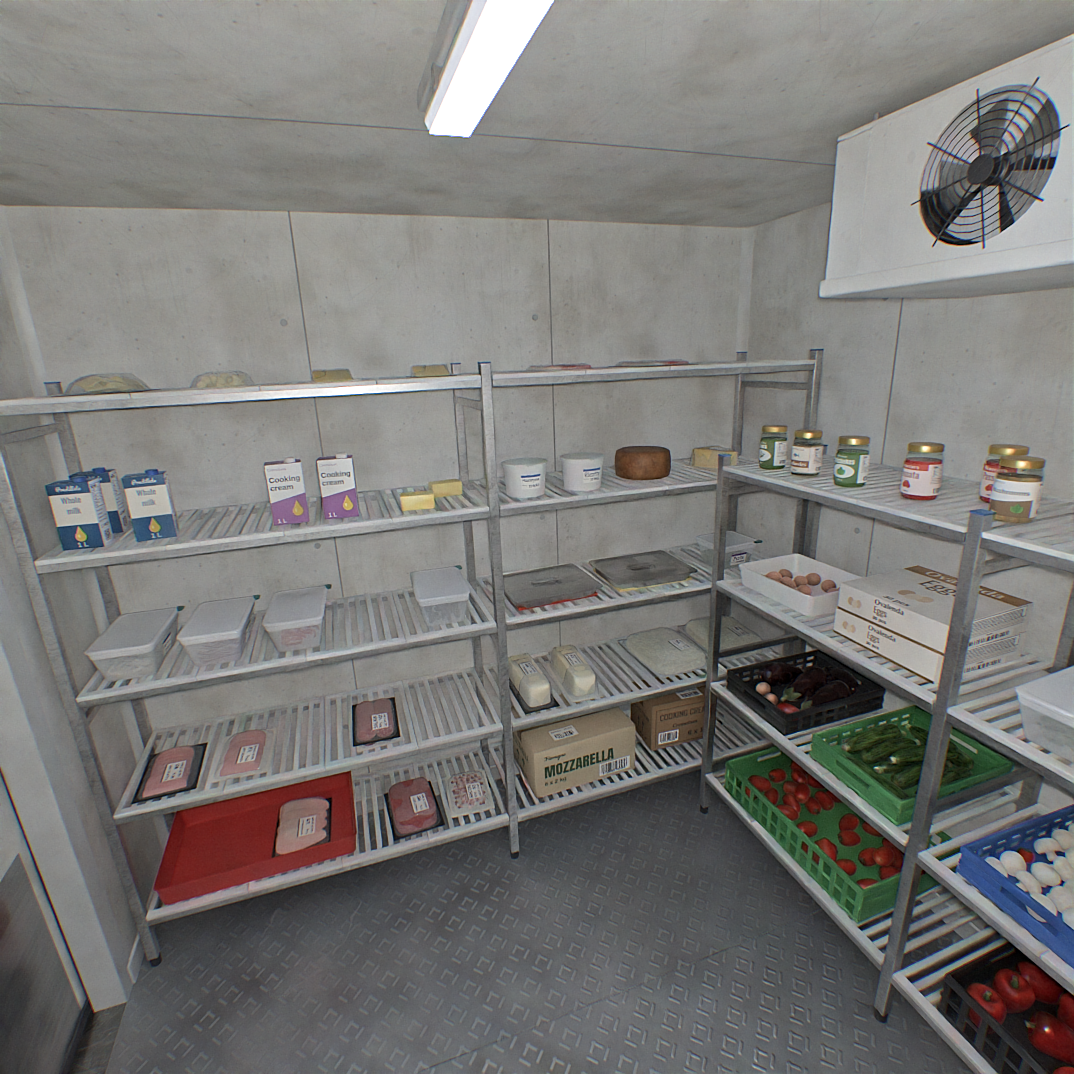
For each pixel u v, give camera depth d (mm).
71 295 1635
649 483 1990
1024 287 1213
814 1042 1512
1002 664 1410
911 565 1788
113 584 1865
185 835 2032
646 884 2004
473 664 2369
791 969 1700
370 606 2015
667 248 2173
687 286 2239
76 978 1611
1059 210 873
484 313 2021
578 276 2093
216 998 1680
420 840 1981
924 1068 1441
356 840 1991
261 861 1818
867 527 1925
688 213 1992
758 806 1970
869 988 1636
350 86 987
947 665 1243
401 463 2064
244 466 1901
